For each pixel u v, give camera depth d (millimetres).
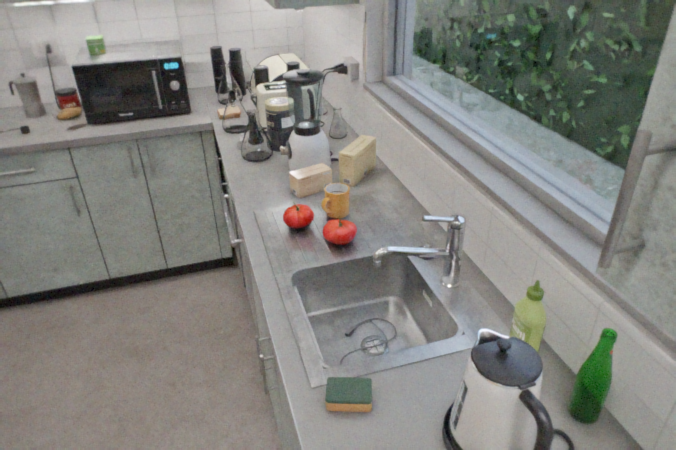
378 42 2063
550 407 1057
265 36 2975
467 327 1257
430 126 1694
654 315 471
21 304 2784
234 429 2090
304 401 1083
